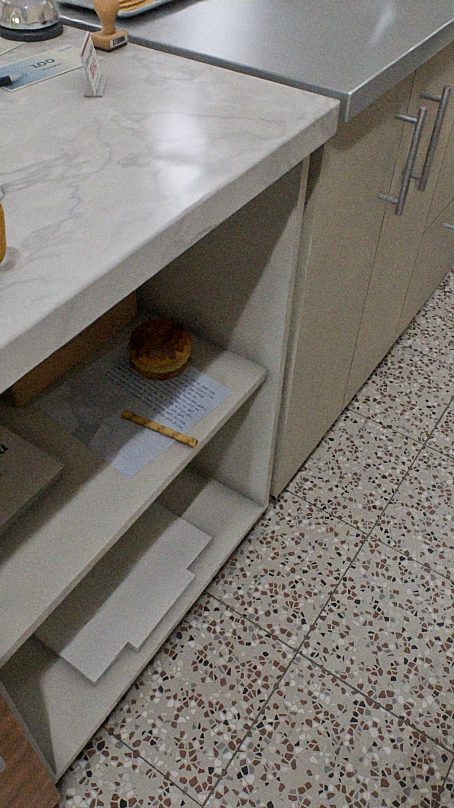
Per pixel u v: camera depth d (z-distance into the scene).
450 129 1.245
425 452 1.540
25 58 0.795
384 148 0.982
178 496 1.302
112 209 0.559
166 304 1.088
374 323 1.389
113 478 0.885
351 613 1.262
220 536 1.240
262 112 0.699
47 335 0.475
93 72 0.722
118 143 0.645
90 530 0.829
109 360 1.045
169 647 1.212
